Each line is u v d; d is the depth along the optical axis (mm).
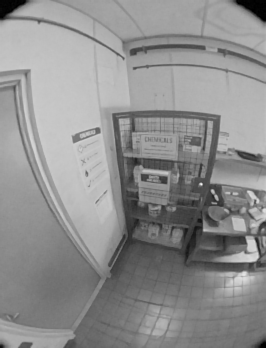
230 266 1177
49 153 522
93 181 897
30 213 534
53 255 677
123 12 312
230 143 1075
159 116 820
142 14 341
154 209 1431
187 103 1062
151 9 266
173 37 661
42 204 612
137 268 1465
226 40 408
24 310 305
